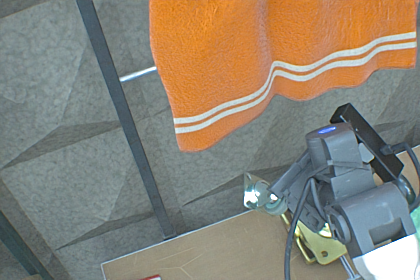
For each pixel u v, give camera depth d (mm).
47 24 837
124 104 879
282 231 1161
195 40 591
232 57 629
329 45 685
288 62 694
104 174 1109
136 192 1178
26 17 819
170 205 1273
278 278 1100
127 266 1155
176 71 623
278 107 1138
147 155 1124
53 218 1161
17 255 931
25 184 1066
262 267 1118
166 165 1175
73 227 1194
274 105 1132
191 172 1201
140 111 1037
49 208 1133
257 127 1153
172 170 1190
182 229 1362
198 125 695
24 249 895
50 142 1000
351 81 741
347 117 768
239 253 1143
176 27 575
